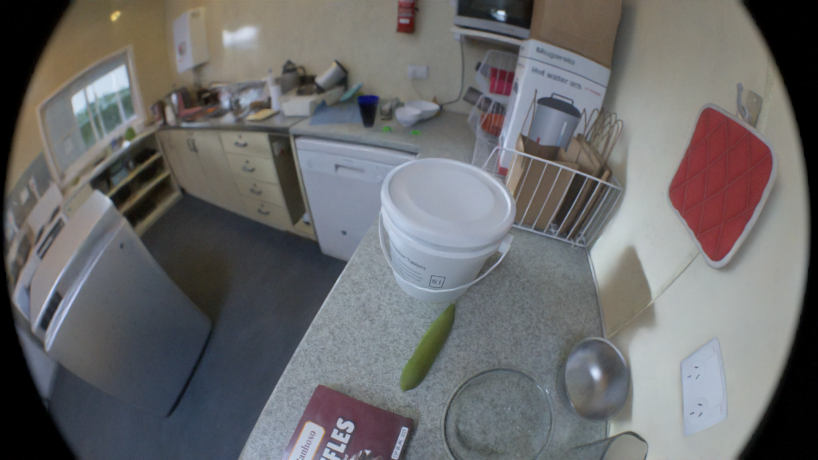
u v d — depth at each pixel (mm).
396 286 446
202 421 686
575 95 503
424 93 1295
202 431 644
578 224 510
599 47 384
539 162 474
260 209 1585
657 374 184
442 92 1259
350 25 1108
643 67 304
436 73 1194
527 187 518
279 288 1388
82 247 301
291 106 1115
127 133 1127
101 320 351
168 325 738
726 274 110
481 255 309
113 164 1216
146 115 1517
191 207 1890
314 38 1203
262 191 1444
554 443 229
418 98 1326
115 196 1373
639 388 208
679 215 210
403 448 220
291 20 1130
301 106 1106
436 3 919
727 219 109
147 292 631
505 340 372
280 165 1299
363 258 489
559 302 427
